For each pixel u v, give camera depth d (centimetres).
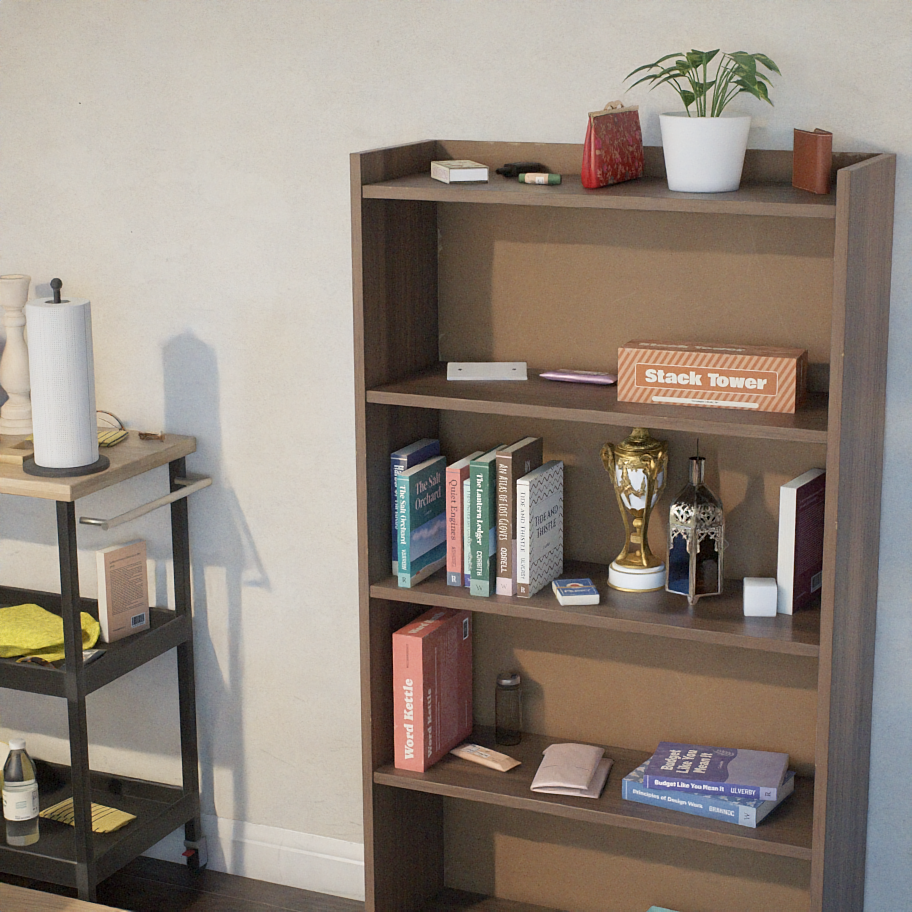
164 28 359.7
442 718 344.8
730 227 321.2
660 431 334.0
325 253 356.0
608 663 347.7
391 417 334.0
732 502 331.4
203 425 375.0
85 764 353.4
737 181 303.9
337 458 364.3
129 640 377.2
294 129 353.1
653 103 324.4
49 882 390.8
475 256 341.2
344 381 360.1
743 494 330.3
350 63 345.7
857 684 317.9
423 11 337.8
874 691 330.7
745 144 303.0
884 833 335.5
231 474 374.7
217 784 392.2
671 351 310.0
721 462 330.7
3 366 375.3
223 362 370.0
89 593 395.1
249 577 378.2
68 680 349.4
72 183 375.4
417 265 337.5
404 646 335.9
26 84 374.8
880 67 307.9
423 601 328.8
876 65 308.1
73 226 377.4
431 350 345.6
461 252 342.2
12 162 380.1
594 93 328.3
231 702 386.4
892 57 306.8
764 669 335.6
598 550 343.7
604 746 350.6
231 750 388.9
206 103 359.4
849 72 310.1
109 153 370.4
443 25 336.8
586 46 327.1
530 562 324.4
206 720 389.8
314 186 353.9
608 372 335.6
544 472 326.4
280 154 355.4
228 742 388.8
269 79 353.0
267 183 357.8
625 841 354.0
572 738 353.9
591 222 331.0
